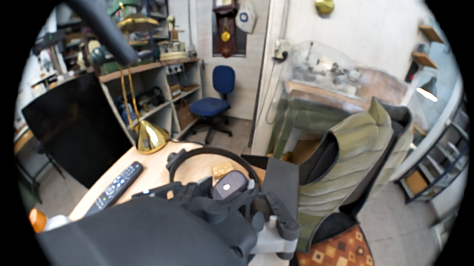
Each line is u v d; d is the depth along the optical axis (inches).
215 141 59.09
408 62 12.33
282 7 17.43
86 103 13.48
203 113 46.87
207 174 10.49
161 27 47.11
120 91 29.28
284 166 9.20
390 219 24.33
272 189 7.52
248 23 40.71
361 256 8.97
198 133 63.59
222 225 2.30
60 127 8.80
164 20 44.23
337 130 8.75
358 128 7.34
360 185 10.86
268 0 33.15
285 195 7.21
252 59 53.09
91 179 15.92
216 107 50.29
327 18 16.08
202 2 37.26
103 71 16.12
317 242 13.20
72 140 11.54
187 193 3.37
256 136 43.53
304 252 11.52
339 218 15.53
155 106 36.09
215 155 12.46
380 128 6.40
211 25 44.97
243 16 38.00
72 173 11.46
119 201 6.91
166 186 4.09
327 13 14.83
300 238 13.68
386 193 34.02
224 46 50.76
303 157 29.81
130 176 8.30
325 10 14.46
